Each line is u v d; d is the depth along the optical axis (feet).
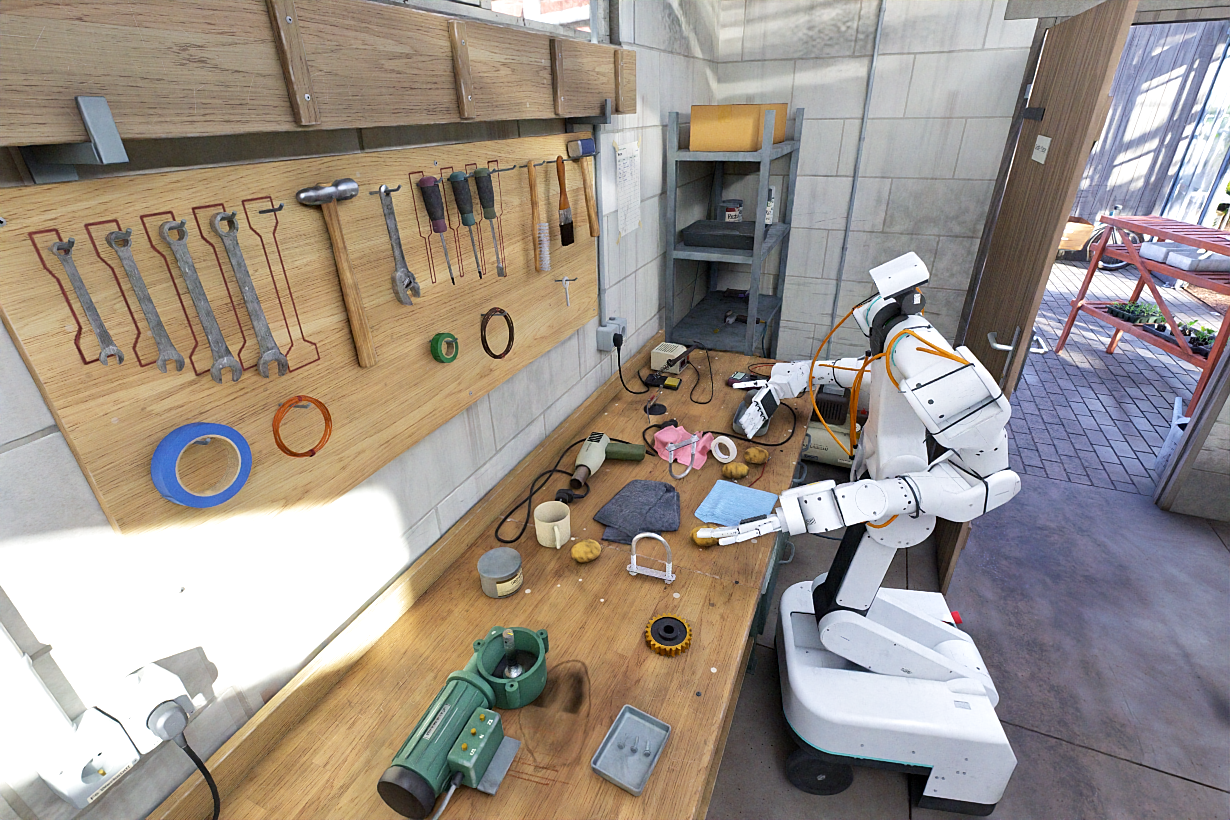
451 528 4.441
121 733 2.428
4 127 1.692
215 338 2.515
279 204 2.787
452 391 4.241
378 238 3.375
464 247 4.096
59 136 1.807
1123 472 10.323
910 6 7.929
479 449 4.829
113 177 2.179
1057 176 5.859
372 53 2.808
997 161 8.274
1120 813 5.413
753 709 6.409
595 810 2.853
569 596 4.105
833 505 3.834
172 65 2.053
